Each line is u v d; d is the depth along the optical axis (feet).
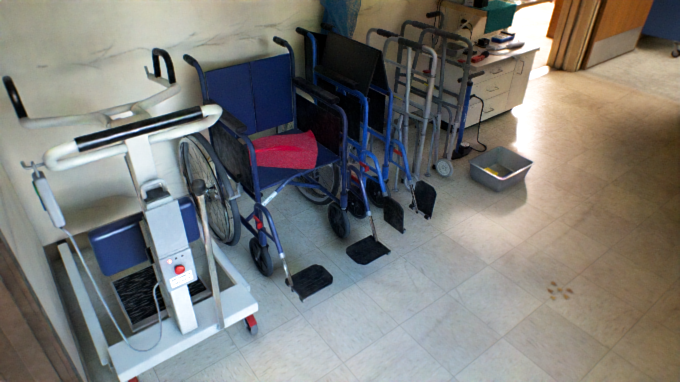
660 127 11.503
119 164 7.348
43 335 3.765
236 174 6.620
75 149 3.380
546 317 6.544
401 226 7.230
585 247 7.779
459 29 10.227
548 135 11.101
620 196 9.021
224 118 6.044
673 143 10.822
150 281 6.663
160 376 5.731
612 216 8.491
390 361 5.934
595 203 8.822
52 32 5.968
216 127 6.615
